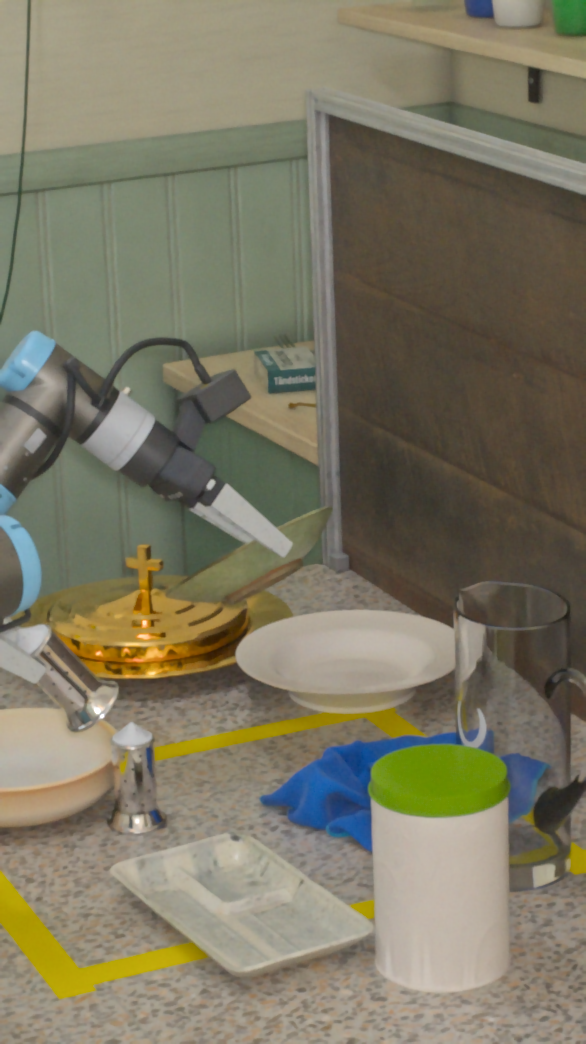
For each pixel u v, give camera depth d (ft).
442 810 6.942
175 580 9.792
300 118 12.254
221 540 12.039
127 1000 7.126
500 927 7.135
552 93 11.763
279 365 11.659
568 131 11.696
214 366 12.099
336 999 7.090
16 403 7.957
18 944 7.457
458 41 10.945
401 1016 6.990
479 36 10.873
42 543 12.232
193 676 9.357
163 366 12.173
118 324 12.116
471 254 9.039
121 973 7.270
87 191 11.874
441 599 9.680
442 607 9.684
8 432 7.926
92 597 9.641
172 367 12.109
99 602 9.549
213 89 12.024
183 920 7.501
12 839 8.121
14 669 7.283
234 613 9.484
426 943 7.068
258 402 11.495
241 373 11.965
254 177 12.220
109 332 12.104
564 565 8.793
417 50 12.430
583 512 8.620
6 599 6.411
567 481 8.683
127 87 11.837
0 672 9.461
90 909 7.650
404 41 12.387
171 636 9.285
